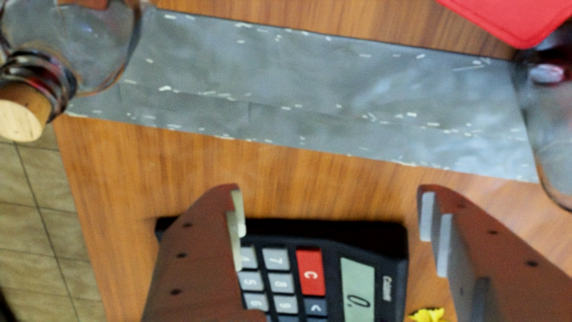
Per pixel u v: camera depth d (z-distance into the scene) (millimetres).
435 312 433
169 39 247
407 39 236
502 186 327
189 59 254
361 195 346
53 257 2094
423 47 238
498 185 327
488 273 83
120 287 462
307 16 233
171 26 242
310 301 407
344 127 305
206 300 79
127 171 352
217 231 97
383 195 344
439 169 322
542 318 72
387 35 235
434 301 428
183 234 97
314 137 313
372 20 231
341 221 368
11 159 1700
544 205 336
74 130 330
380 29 234
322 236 359
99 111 315
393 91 256
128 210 382
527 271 83
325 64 248
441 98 256
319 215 365
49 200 1834
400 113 265
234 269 87
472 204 104
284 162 332
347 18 231
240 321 59
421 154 314
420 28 231
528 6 199
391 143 310
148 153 338
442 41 235
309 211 363
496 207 342
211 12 236
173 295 81
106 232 405
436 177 328
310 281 387
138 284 455
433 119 265
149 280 449
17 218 1929
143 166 347
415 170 325
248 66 253
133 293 467
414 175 328
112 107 312
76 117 322
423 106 260
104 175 357
